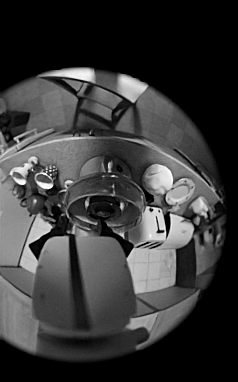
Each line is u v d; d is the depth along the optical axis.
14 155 0.251
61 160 0.275
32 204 0.440
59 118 0.564
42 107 0.403
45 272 0.060
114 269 0.064
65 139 0.203
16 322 0.122
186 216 0.305
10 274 0.332
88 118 0.548
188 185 0.157
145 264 0.489
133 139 0.323
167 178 0.146
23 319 0.145
